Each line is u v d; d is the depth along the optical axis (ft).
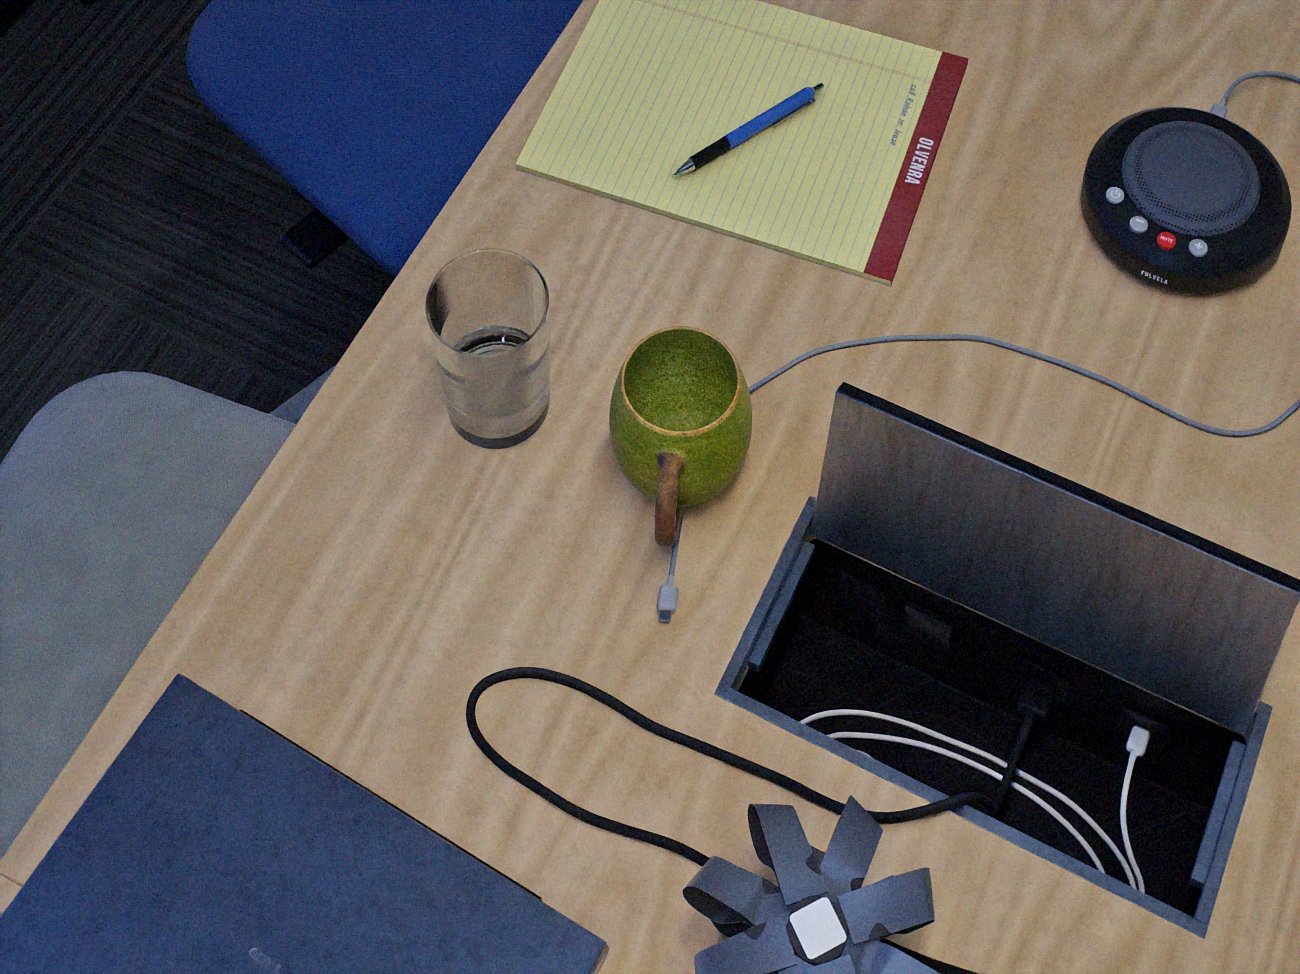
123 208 7.799
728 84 4.585
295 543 3.885
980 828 3.506
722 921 3.267
